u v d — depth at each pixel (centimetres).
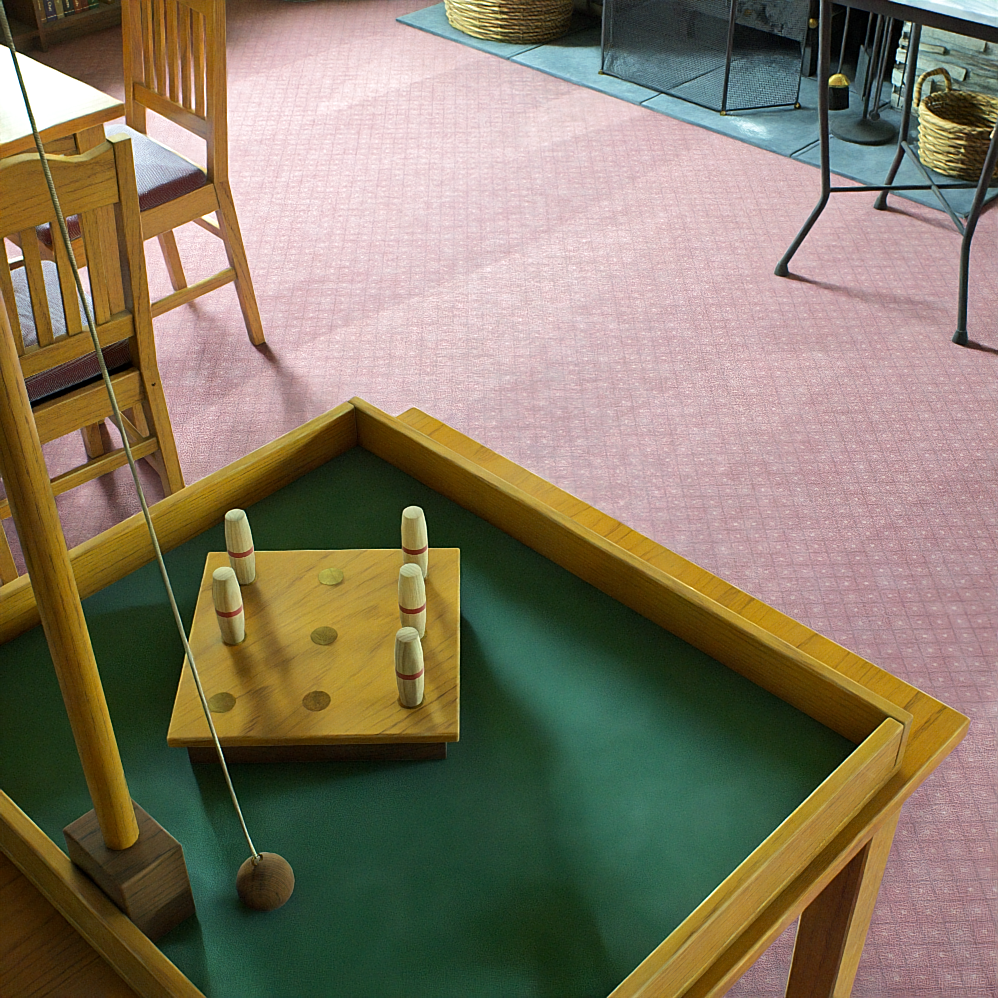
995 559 261.6
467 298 338.7
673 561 147.5
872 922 199.5
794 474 282.6
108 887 105.6
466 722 127.5
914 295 338.8
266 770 123.2
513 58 458.7
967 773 221.0
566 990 106.0
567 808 119.7
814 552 263.5
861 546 264.8
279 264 352.5
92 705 96.9
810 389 306.8
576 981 106.6
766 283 343.6
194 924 110.8
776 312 332.8
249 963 108.0
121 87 444.3
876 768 119.1
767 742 125.5
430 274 348.1
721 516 272.1
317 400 304.4
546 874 114.4
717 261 352.5
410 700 122.1
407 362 316.3
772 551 263.8
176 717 121.9
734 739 125.8
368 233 365.4
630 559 137.0
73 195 208.1
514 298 338.6
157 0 290.6
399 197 381.9
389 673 126.0
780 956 195.2
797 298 337.9
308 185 387.9
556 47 466.2
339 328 328.0
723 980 108.5
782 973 193.0
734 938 110.5
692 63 454.4
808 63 442.3
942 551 263.5
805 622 248.5
